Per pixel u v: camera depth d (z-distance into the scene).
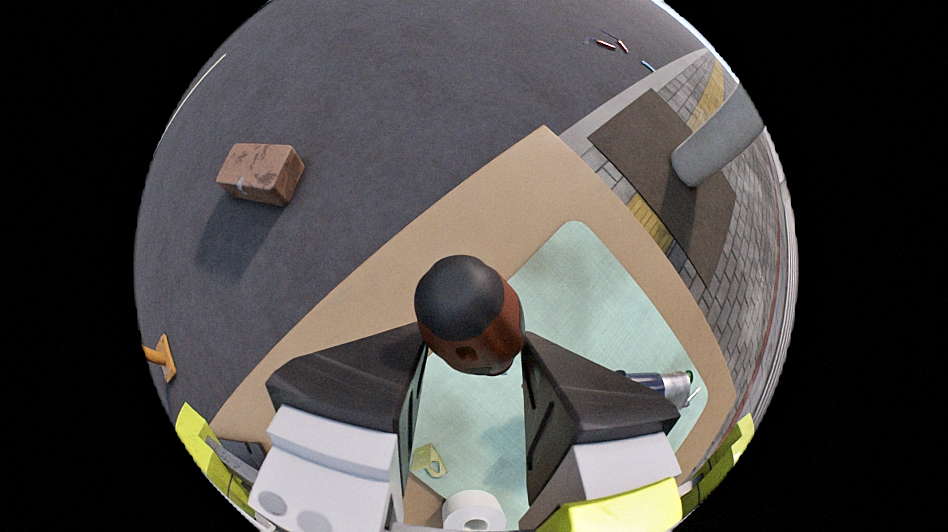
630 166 1.272
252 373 0.265
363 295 0.300
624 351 0.310
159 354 0.699
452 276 0.059
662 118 1.422
